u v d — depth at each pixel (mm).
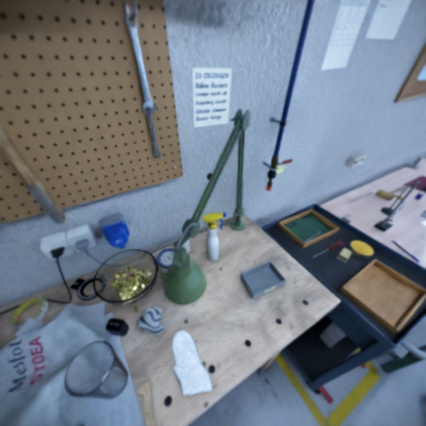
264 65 618
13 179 453
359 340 734
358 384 1186
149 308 598
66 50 383
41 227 562
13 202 478
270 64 626
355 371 1232
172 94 514
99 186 555
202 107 594
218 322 595
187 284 570
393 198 1308
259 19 539
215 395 469
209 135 662
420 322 712
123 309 626
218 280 705
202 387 471
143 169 591
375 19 732
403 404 1127
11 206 480
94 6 370
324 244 946
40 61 375
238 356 528
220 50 532
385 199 1332
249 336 565
